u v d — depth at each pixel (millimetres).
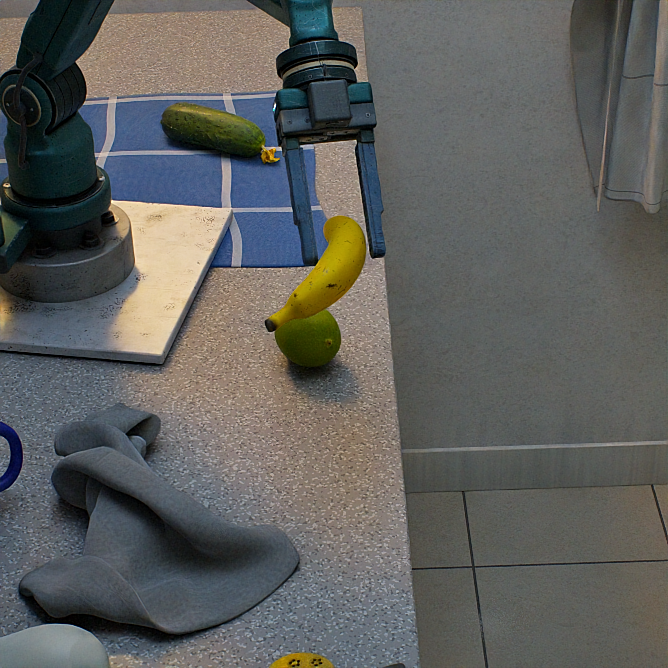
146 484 1382
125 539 1370
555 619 2630
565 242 2640
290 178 1396
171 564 1386
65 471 1432
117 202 1891
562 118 2520
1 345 1662
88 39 1610
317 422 1556
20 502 1469
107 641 1320
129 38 2315
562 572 2721
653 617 2628
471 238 2633
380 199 1400
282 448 1524
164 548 1388
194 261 1778
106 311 1700
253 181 1954
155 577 1374
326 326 1595
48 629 1223
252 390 1602
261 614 1342
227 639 1319
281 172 1971
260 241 1837
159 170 1982
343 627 1327
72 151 1670
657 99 2381
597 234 2633
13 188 1696
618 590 2681
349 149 2017
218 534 1365
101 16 1604
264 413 1570
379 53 2455
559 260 2658
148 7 2408
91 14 1568
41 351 1657
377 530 1425
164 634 1325
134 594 1319
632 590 2681
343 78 1398
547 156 2555
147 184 1955
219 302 1736
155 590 1349
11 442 1434
